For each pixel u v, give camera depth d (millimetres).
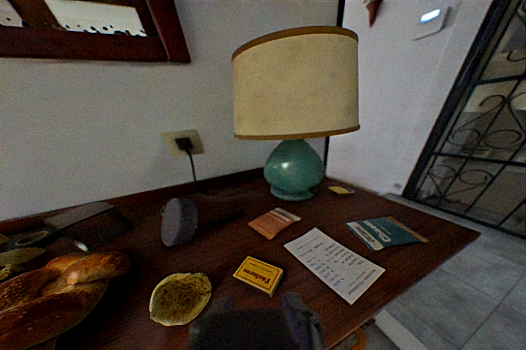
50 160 340
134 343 159
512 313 545
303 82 210
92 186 393
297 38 192
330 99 223
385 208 333
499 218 971
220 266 234
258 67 218
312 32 189
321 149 645
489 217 986
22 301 160
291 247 251
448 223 278
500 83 733
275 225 298
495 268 692
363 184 1661
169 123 395
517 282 634
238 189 482
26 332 135
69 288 180
